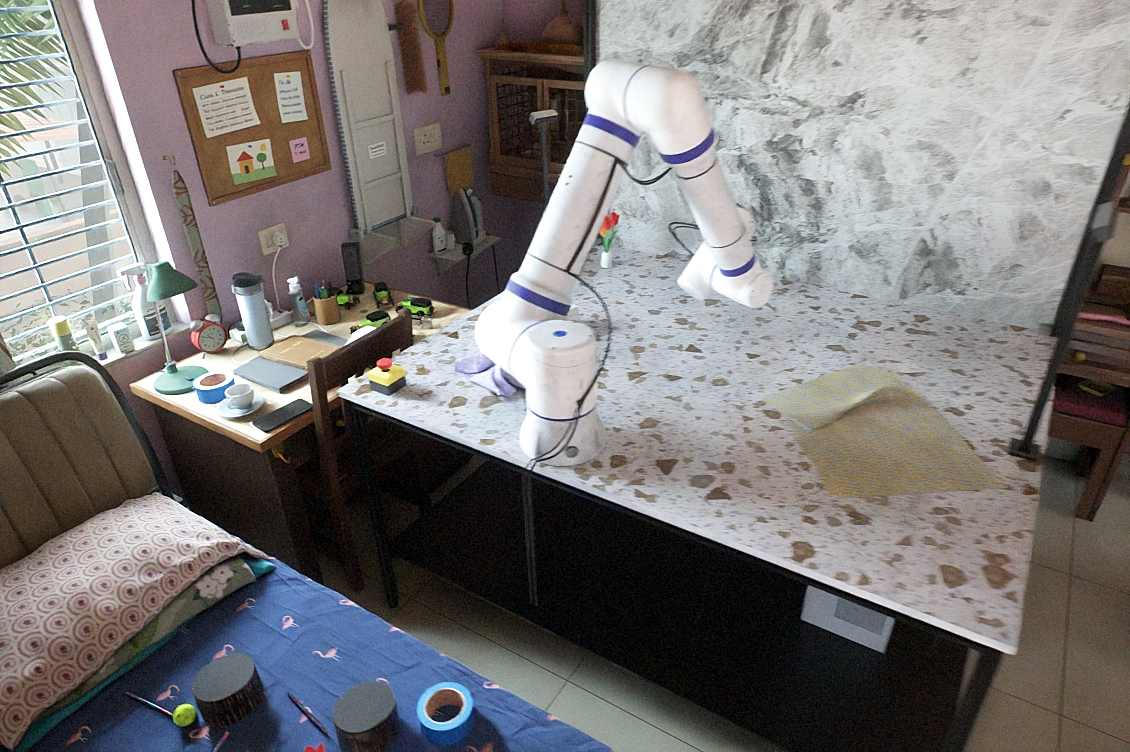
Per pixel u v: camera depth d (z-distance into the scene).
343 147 2.814
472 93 3.411
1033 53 1.915
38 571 1.682
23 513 1.821
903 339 2.163
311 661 1.658
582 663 2.190
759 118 2.360
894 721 1.761
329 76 2.730
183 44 2.256
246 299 2.371
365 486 2.144
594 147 1.636
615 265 2.696
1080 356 2.394
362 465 2.110
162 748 1.487
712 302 2.407
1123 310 2.432
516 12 3.411
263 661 1.662
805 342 2.159
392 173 3.047
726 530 1.484
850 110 2.207
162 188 2.313
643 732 1.996
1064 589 2.397
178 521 1.859
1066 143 1.960
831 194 2.343
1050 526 2.651
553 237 1.677
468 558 2.254
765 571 2.183
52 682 1.519
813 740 1.723
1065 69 1.894
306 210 2.795
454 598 2.417
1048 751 1.927
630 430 1.792
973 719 1.349
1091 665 2.149
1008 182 2.070
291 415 2.111
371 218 3.013
